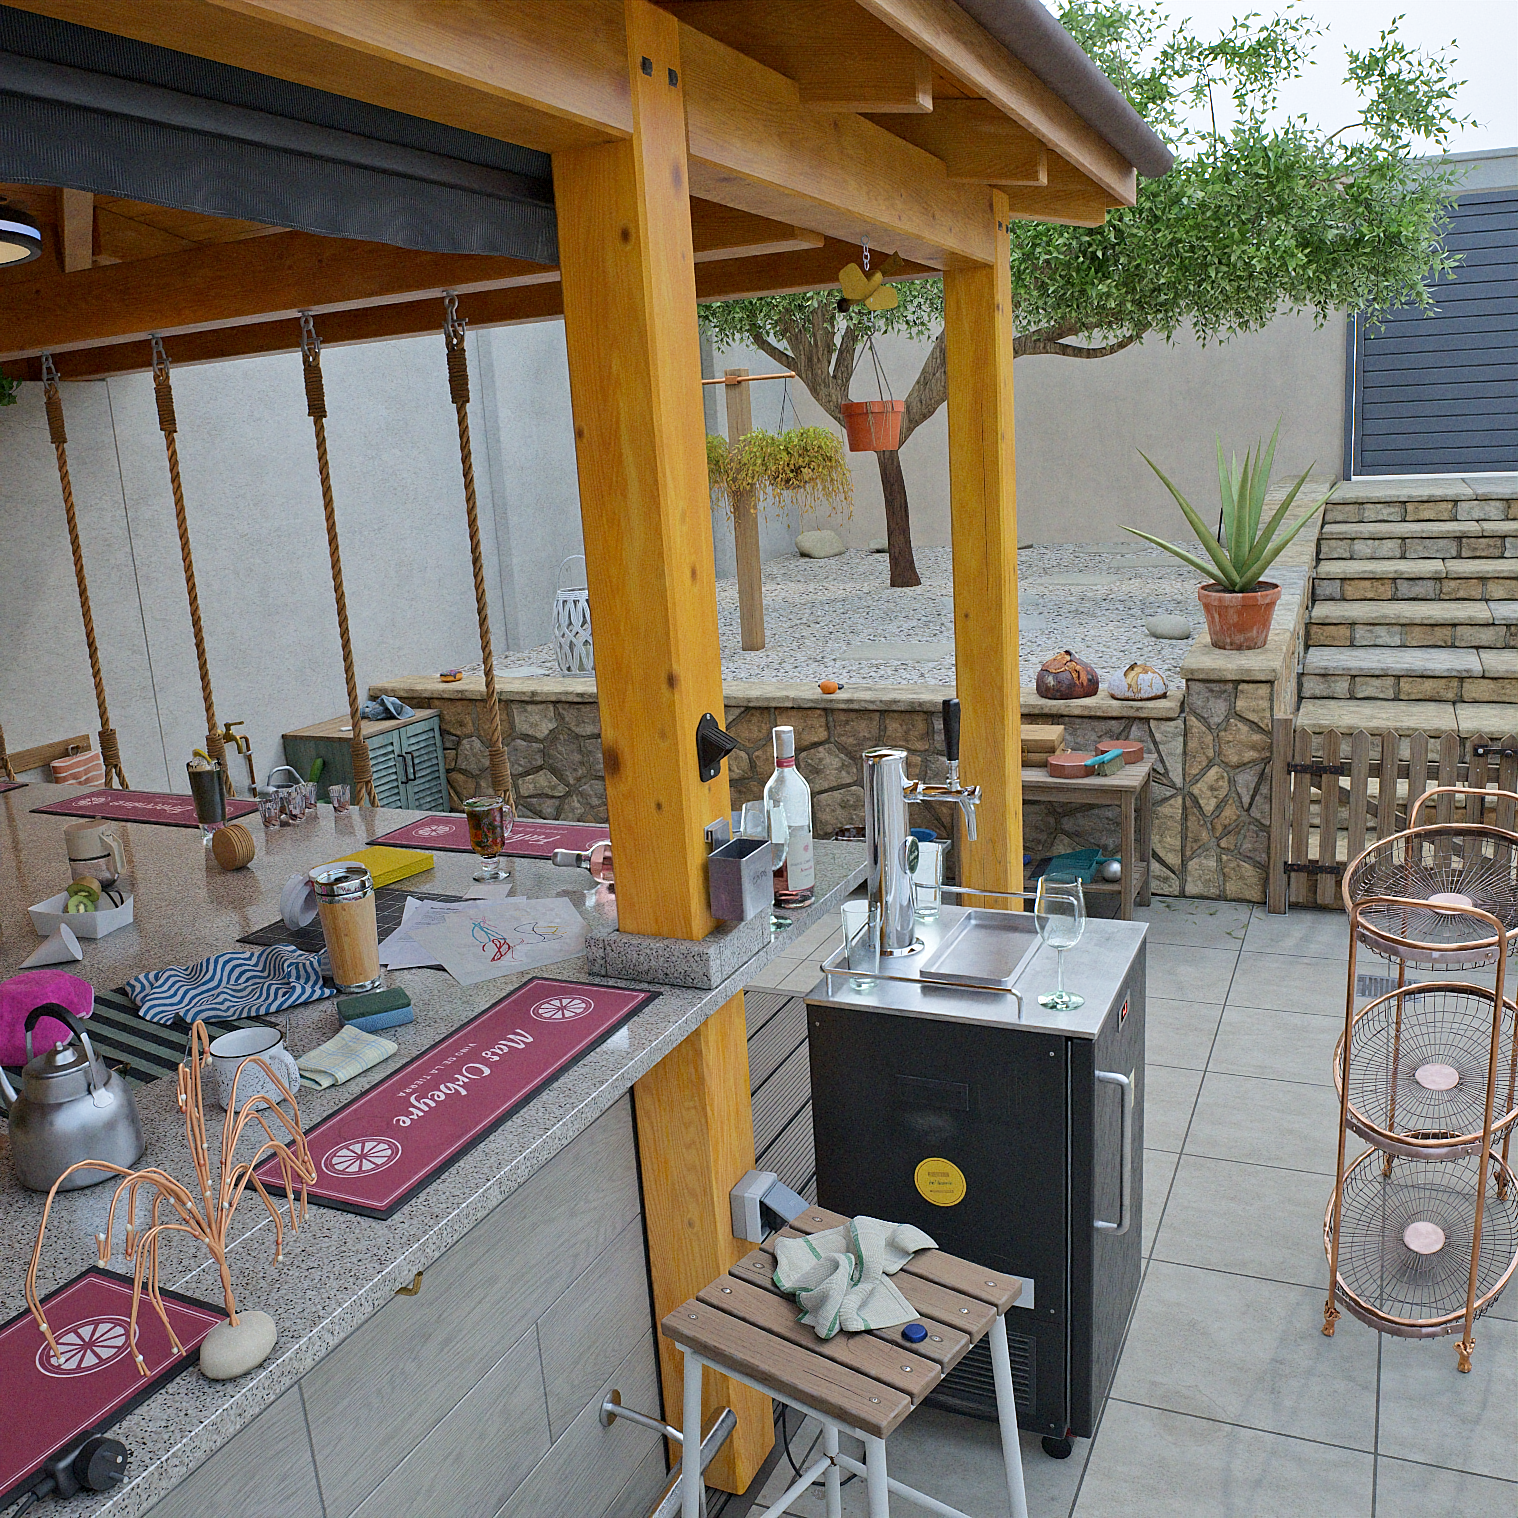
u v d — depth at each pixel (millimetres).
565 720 5786
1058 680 4871
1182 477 9323
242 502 5446
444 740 6087
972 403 3351
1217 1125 3280
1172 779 4776
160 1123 1621
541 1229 1868
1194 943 4438
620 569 1868
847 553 10144
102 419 4817
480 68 1411
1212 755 4694
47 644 4660
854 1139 2204
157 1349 1183
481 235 1724
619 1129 2054
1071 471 9630
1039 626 6607
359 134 1476
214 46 1205
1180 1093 3451
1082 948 2304
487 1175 1463
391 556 6290
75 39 1150
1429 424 8564
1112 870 4540
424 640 6537
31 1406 1112
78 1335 1207
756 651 6604
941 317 8219
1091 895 4957
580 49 1581
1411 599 6478
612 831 1978
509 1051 1761
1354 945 2305
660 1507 1887
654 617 1864
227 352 4300
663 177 1770
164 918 2392
